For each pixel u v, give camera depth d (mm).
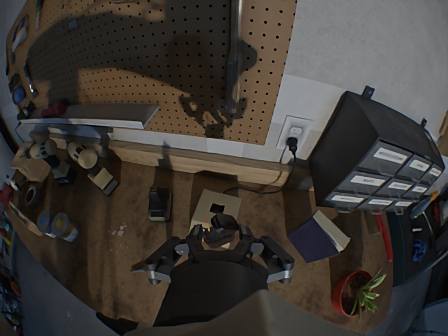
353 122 290
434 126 240
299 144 471
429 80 158
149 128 505
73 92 419
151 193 465
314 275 396
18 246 873
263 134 446
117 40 288
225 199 495
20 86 359
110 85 391
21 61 264
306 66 302
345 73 285
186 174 629
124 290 361
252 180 597
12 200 459
